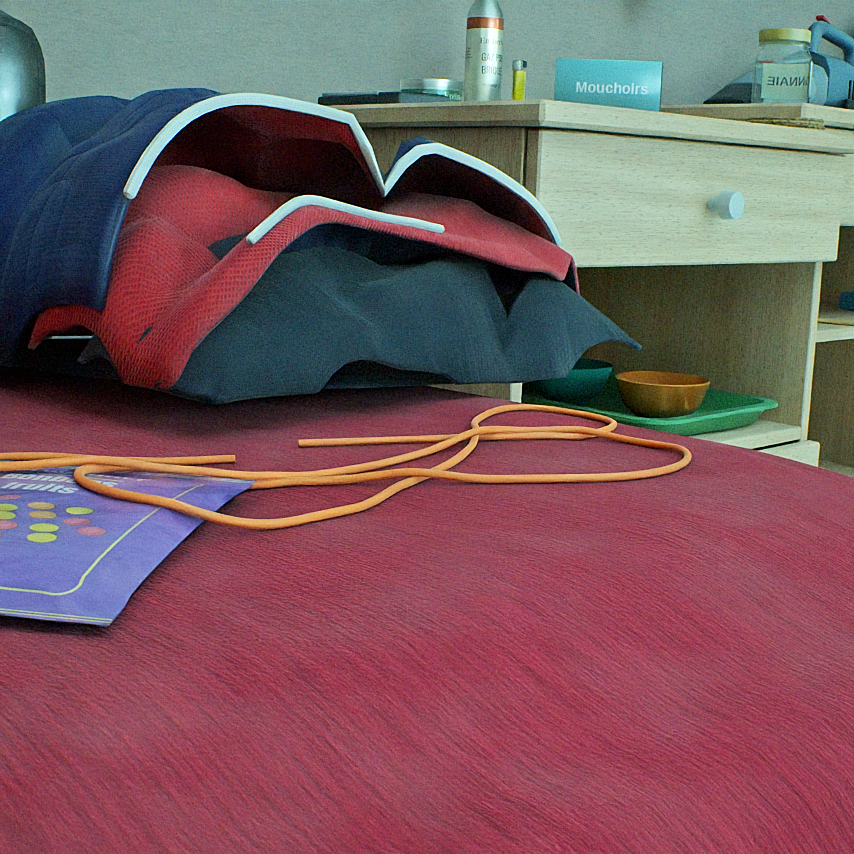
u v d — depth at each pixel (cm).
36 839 26.5
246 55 145.6
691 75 201.6
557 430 66.9
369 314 74.0
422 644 37.1
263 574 42.0
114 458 51.4
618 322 180.0
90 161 73.5
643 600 42.3
